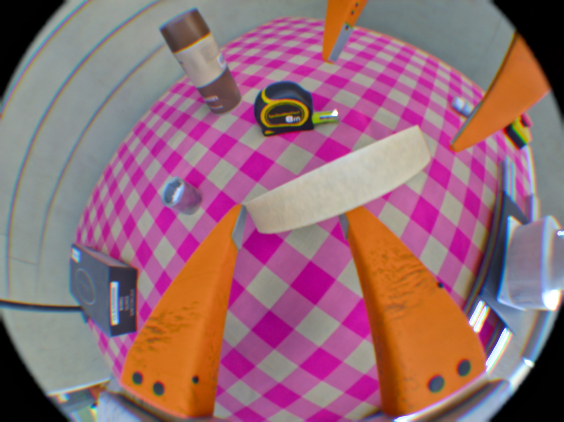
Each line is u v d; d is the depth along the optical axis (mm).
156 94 442
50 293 286
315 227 220
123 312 201
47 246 275
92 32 130
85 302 187
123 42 232
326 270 203
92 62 197
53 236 297
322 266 206
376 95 262
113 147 415
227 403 163
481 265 150
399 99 252
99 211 327
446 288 160
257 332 195
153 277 243
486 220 164
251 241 230
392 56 293
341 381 155
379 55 299
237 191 255
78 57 147
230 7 382
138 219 283
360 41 329
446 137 215
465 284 152
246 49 391
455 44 390
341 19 59
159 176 299
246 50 389
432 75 259
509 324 75
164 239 258
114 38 201
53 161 235
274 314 199
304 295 200
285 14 558
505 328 80
